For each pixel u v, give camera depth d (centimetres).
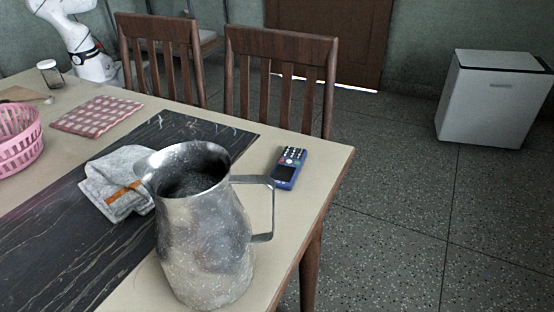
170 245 35.8
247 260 40.8
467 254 132.8
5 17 235.7
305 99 97.5
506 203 153.4
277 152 68.3
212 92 264.0
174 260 36.3
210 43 278.2
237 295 41.8
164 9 312.0
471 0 193.0
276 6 250.0
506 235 139.1
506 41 195.6
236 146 70.7
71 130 79.0
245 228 39.5
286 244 49.6
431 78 227.9
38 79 107.2
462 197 157.9
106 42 310.1
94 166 60.3
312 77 93.6
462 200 156.3
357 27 229.9
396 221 148.3
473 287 121.5
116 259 49.0
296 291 124.0
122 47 126.0
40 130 72.4
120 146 73.1
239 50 101.9
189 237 34.7
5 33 238.1
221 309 42.1
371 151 190.7
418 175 172.1
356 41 235.6
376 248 137.4
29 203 59.8
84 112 85.7
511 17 188.3
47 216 56.9
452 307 116.0
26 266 48.8
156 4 313.5
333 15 233.5
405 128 207.8
